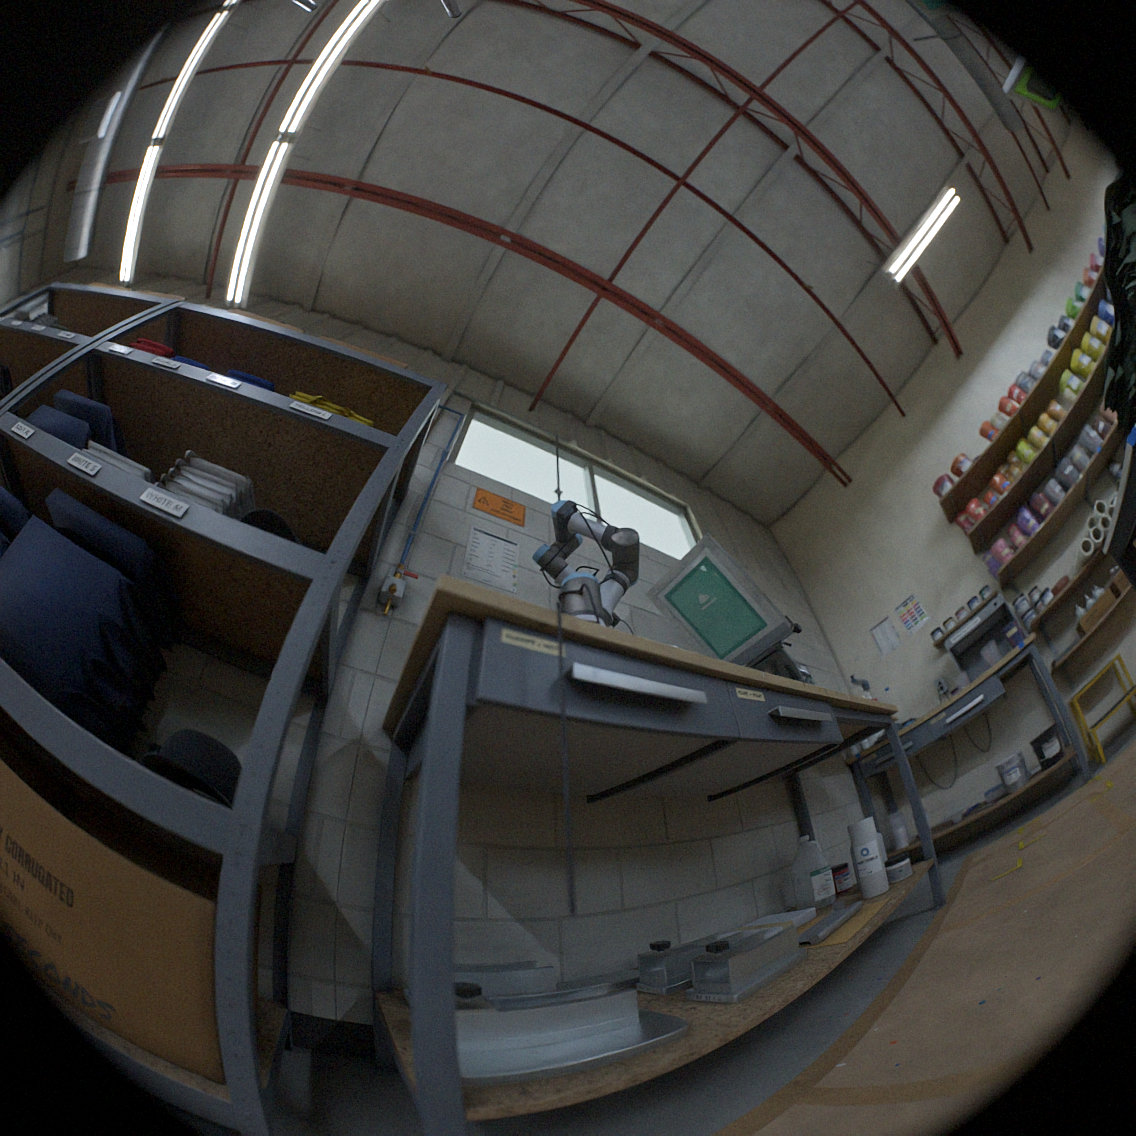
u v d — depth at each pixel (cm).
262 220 124.8
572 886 30.4
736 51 76.7
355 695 89.1
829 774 170.7
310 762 71.3
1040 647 121.1
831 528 316.1
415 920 25.8
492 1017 27.2
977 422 188.2
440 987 21.3
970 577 183.9
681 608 165.0
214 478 55.3
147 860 28.2
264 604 62.6
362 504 67.1
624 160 154.9
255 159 104.1
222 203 118.3
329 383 108.7
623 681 55.0
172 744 35.1
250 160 102.8
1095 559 80.2
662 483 301.1
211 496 52.5
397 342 237.2
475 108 119.8
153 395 60.2
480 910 67.9
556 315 235.5
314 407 76.7
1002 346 156.8
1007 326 147.6
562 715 44.4
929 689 192.0
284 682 40.7
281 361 99.0
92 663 27.4
